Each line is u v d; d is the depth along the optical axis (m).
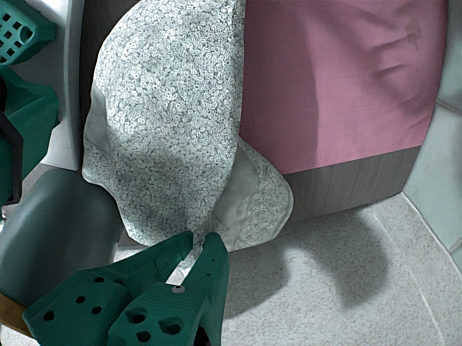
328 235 0.269
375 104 0.129
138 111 0.078
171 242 0.101
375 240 0.239
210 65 0.077
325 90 0.123
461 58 0.077
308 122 0.138
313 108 0.132
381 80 0.117
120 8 0.085
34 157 0.073
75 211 0.125
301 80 0.119
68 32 0.076
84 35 0.090
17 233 0.087
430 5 0.072
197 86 0.080
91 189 0.148
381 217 0.255
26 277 0.073
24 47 0.061
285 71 0.115
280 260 0.257
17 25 0.055
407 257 0.192
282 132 0.142
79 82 0.108
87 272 0.067
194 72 0.077
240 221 0.173
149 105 0.078
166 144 0.089
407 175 0.183
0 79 0.056
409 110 0.131
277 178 0.140
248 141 0.146
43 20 0.062
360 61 0.109
